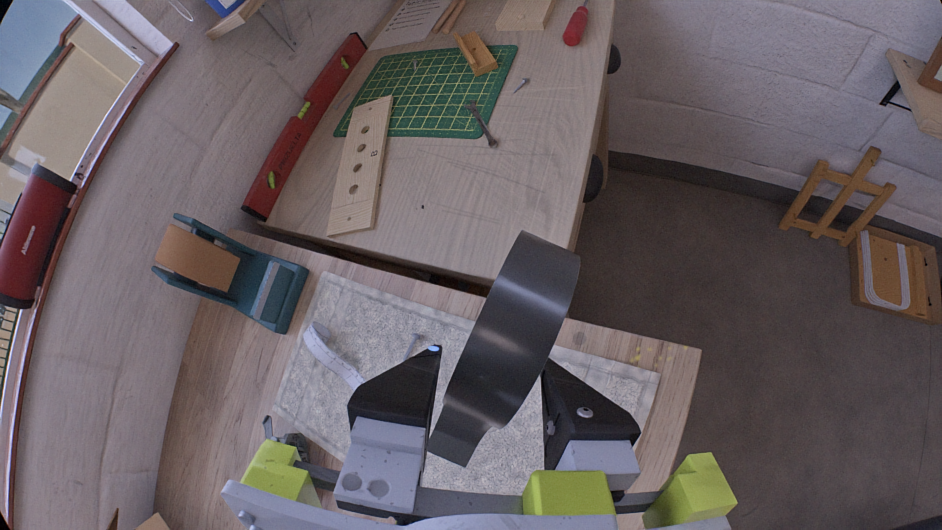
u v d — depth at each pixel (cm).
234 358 41.0
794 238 98.7
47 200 23.3
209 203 48.0
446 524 7.1
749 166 96.3
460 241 41.9
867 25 35.5
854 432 68.9
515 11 53.3
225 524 32.7
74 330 28.6
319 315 38.0
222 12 34.2
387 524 7.6
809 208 97.7
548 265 14.4
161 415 42.7
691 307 105.4
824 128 65.8
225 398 39.3
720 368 95.5
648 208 121.7
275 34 49.6
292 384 36.1
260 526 7.8
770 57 58.1
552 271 14.2
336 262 40.3
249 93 49.3
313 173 55.6
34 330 22.4
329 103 61.9
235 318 43.4
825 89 55.8
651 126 101.3
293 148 57.2
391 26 66.9
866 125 55.5
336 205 49.4
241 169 52.2
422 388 11.8
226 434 37.3
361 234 47.1
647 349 27.1
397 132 51.8
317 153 57.3
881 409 66.6
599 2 51.0
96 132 32.0
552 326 13.0
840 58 46.3
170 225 32.6
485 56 50.4
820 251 93.3
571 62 47.1
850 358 77.8
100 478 30.6
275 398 36.7
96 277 31.5
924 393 59.6
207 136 44.5
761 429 83.6
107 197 31.4
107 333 33.6
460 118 48.8
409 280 36.3
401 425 10.1
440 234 43.1
